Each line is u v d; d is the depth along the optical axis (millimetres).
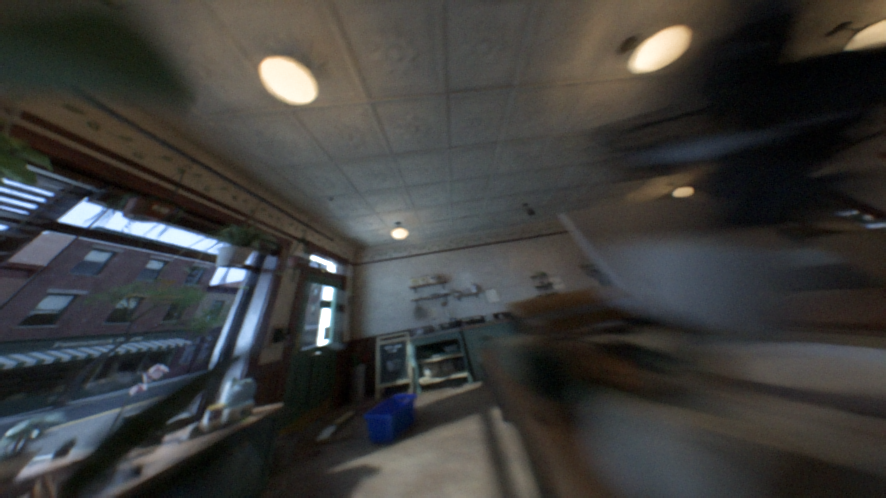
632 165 224
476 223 4020
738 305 122
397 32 1168
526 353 353
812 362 284
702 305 132
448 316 3408
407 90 1476
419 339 2826
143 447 236
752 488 100
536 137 2130
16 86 158
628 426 145
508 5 1141
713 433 119
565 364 324
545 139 2180
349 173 2157
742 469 107
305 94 1123
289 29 1085
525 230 4467
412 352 2746
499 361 537
